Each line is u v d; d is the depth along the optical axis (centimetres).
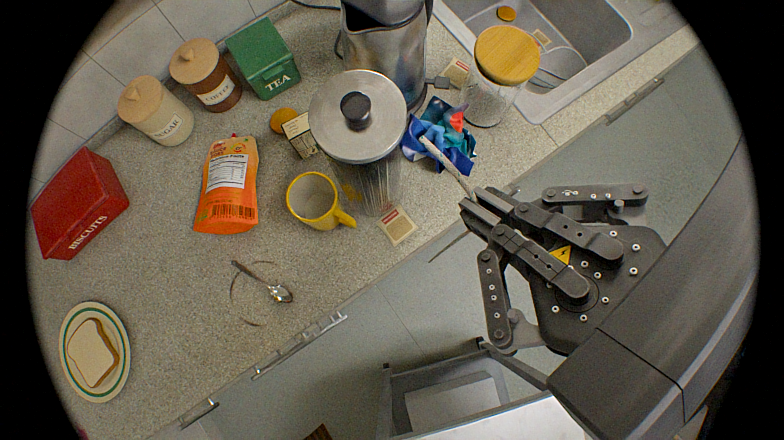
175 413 54.2
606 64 64.0
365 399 139.8
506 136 61.7
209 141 61.5
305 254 58.4
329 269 58.0
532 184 153.7
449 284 146.9
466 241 149.7
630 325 7.6
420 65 50.9
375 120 32.6
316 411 139.0
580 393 7.3
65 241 52.8
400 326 144.3
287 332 56.4
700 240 7.6
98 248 58.5
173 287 57.5
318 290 57.5
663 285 7.6
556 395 7.8
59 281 57.5
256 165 58.8
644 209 16.7
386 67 47.1
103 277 57.7
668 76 163.7
